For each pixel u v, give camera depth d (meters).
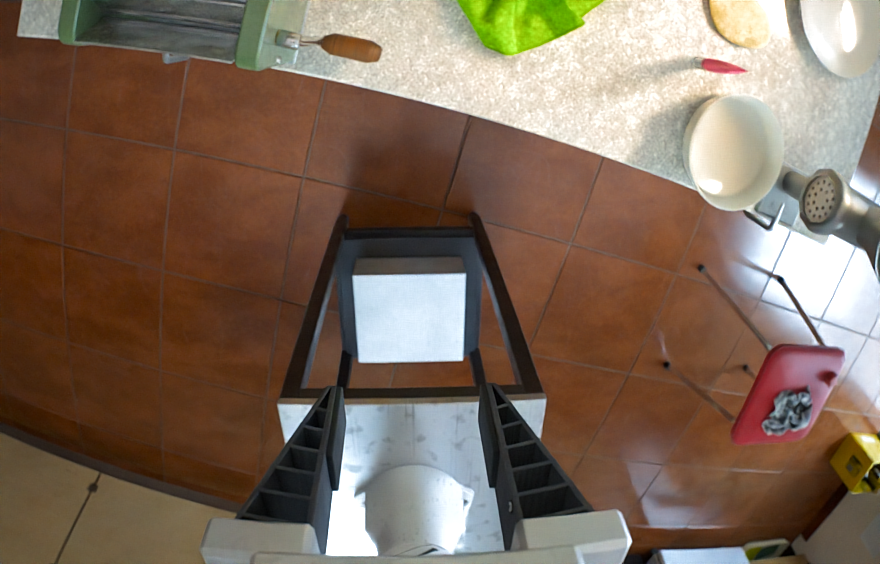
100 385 1.717
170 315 1.600
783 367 1.201
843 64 0.551
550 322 1.650
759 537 2.303
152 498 1.766
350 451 0.787
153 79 1.288
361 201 1.468
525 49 0.565
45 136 1.326
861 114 0.592
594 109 0.599
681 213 1.507
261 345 1.654
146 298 1.572
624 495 2.025
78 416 1.782
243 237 1.499
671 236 1.538
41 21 0.511
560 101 0.595
